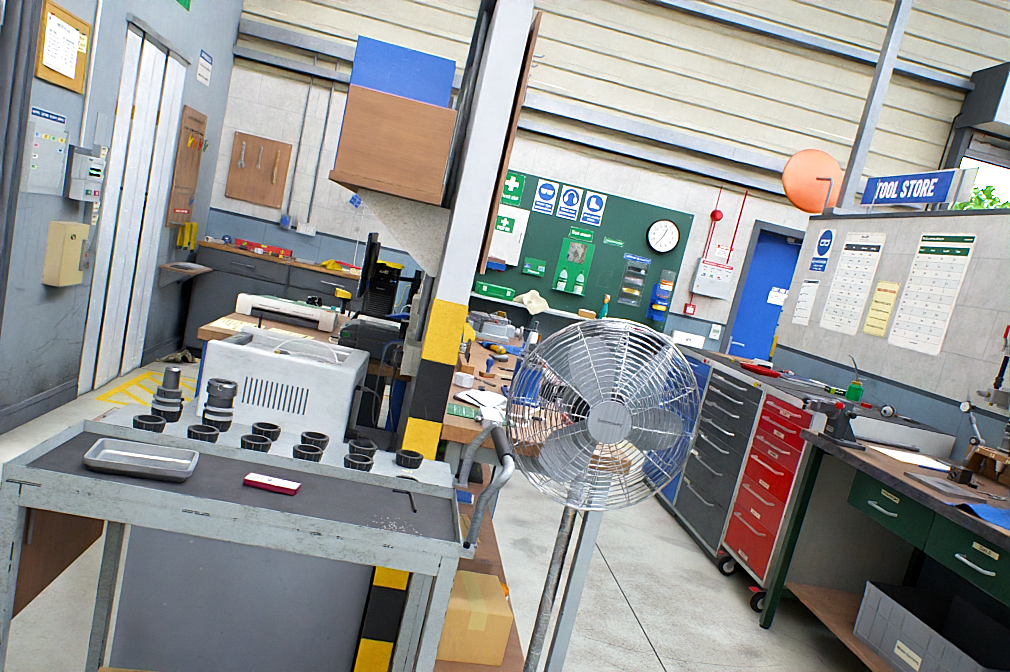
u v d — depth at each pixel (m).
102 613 1.753
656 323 6.740
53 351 3.953
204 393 1.971
